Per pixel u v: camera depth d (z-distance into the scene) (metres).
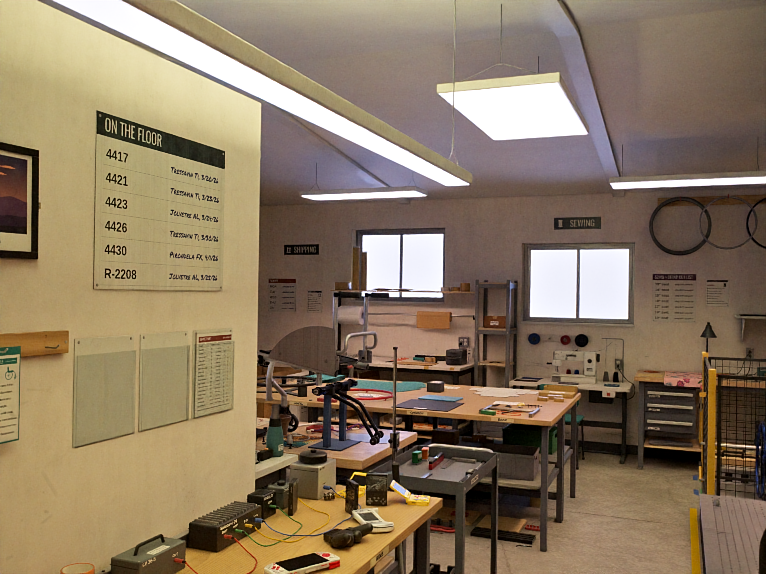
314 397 5.627
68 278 1.965
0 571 1.778
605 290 8.018
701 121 5.655
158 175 2.290
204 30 1.385
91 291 2.042
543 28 4.290
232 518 2.356
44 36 1.882
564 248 8.214
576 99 5.373
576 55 4.572
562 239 8.056
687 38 4.349
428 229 8.787
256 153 2.821
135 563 1.961
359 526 2.400
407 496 2.836
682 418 6.969
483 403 5.448
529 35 4.432
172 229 2.356
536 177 7.457
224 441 2.645
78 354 1.995
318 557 2.170
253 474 2.828
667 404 7.021
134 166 2.190
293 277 9.323
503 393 5.991
